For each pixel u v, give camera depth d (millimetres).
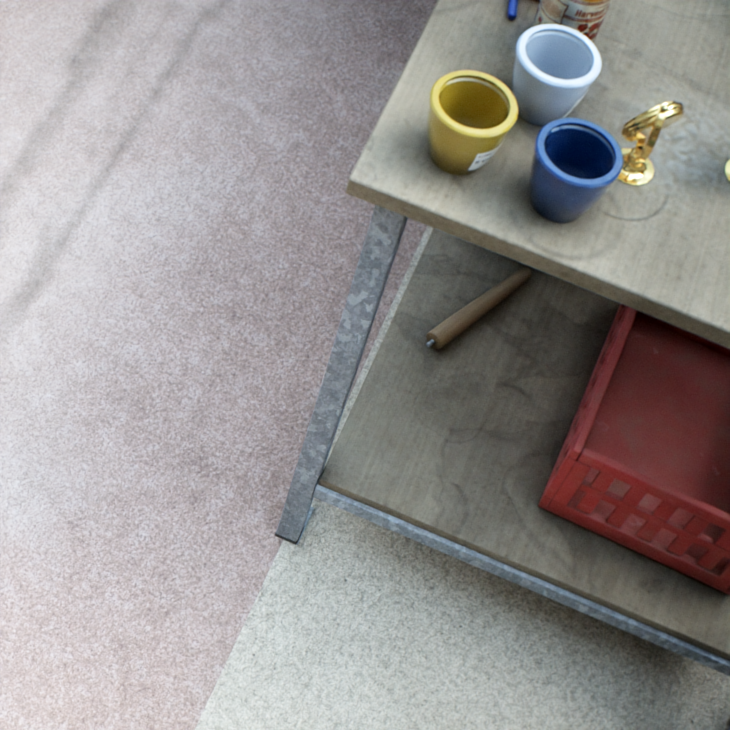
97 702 2134
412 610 2207
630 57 1577
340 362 1810
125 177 2559
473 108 1485
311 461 2032
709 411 2125
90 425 2336
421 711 2136
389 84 2673
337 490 2079
